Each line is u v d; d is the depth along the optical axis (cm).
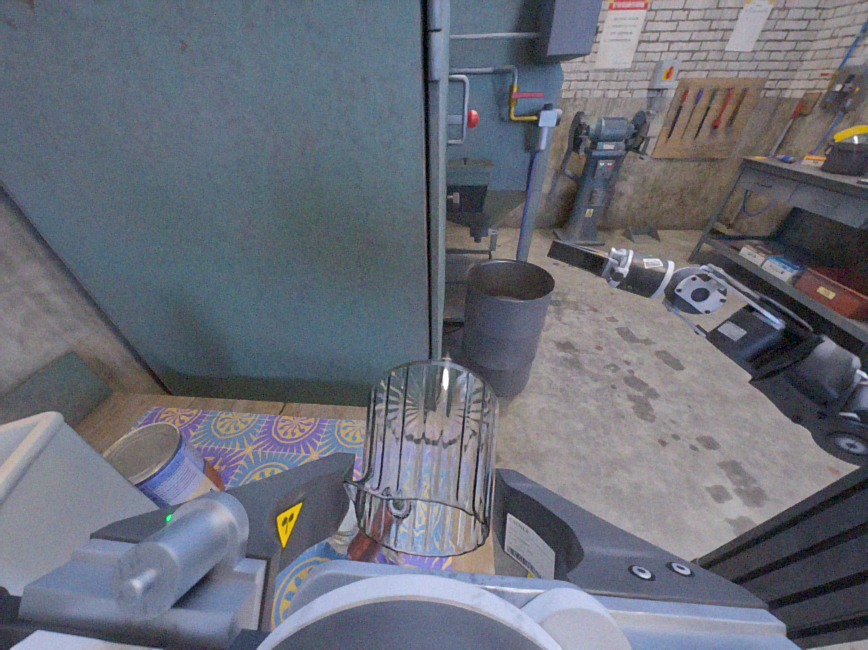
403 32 25.3
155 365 56.2
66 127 31.9
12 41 27.5
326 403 59.1
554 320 203.5
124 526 6.9
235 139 31.4
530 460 126.9
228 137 31.4
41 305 43.7
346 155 31.6
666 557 7.7
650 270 39.6
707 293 38.0
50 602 5.2
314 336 48.2
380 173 32.4
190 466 33.0
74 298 47.8
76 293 48.0
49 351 44.8
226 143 31.7
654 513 109.6
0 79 29.5
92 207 37.4
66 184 35.8
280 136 30.9
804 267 194.0
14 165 34.8
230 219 37.0
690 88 253.6
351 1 24.4
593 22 82.5
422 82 27.9
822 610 23.4
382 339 47.4
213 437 44.6
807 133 234.0
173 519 6.2
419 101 28.2
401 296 42.1
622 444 131.5
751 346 35.5
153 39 26.8
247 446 43.3
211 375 56.6
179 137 31.7
